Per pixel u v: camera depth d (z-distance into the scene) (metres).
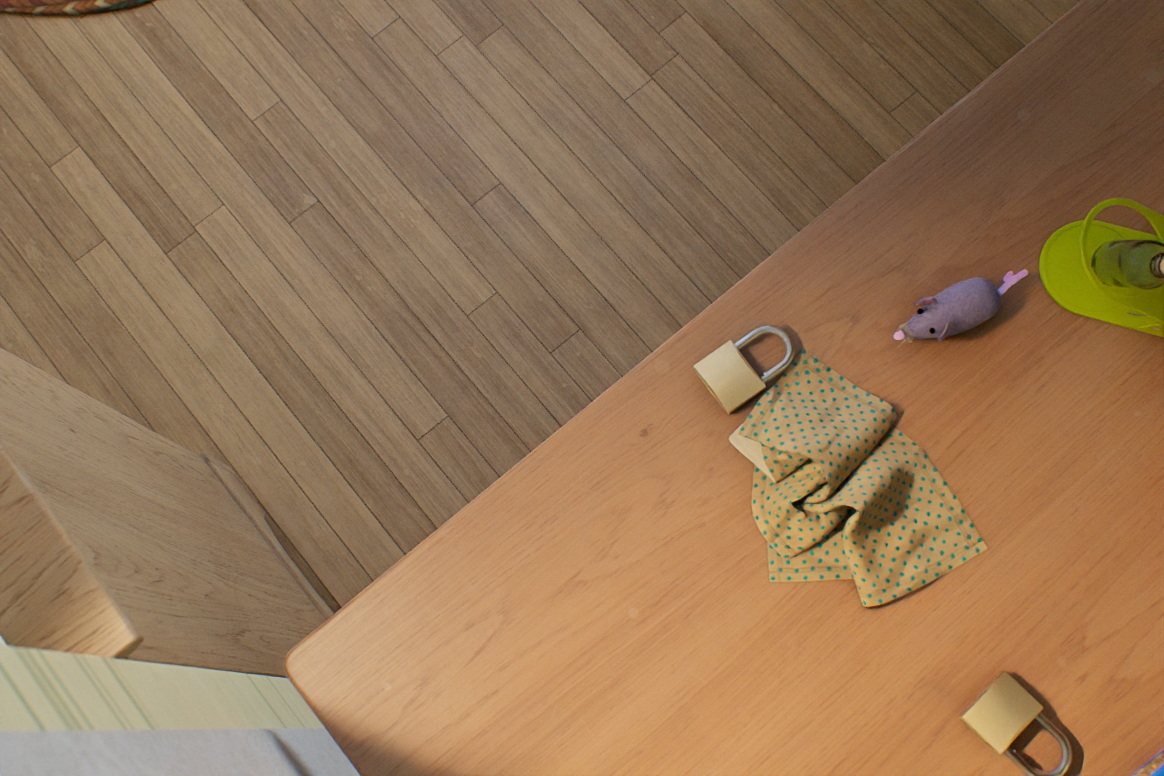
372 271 1.982
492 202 2.000
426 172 2.019
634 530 1.093
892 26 2.037
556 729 1.055
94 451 1.304
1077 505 1.076
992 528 1.076
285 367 1.950
